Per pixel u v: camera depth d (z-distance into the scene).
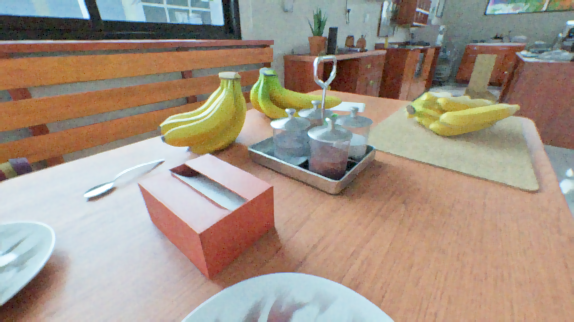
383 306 0.195
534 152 0.456
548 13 4.588
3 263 0.226
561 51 2.240
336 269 0.227
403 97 3.103
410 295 0.204
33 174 0.391
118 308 0.195
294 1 1.581
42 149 0.794
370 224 0.282
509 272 0.223
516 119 0.629
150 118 1.035
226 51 1.233
